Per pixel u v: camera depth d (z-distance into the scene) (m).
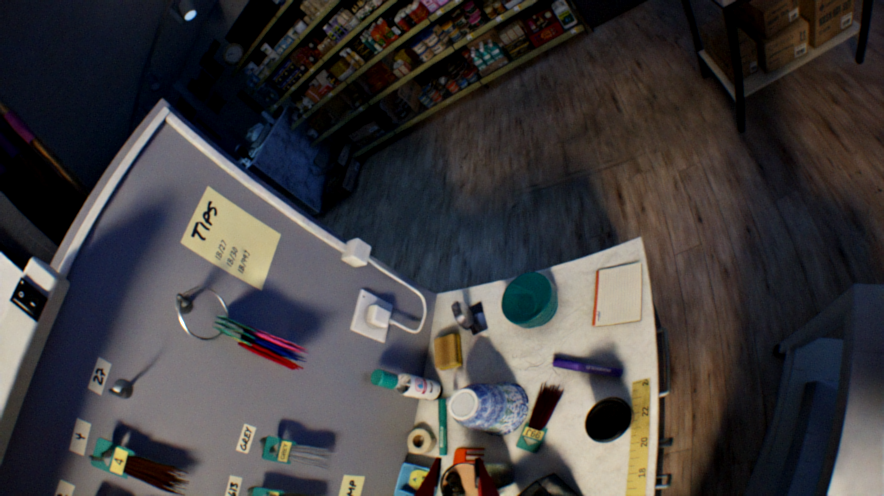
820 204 0.548
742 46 0.862
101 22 1.192
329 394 0.473
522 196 1.911
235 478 0.279
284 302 0.498
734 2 0.668
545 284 0.536
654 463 0.230
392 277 0.680
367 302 0.612
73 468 0.129
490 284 0.692
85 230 0.287
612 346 0.418
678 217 1.114
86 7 0.959
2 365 0.094
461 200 2.274
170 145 0.444
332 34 2.821
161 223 0.393
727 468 0.360
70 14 0.862
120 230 0.338
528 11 2.690
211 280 0.422
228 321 0.391
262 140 3.451
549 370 0.470
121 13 1.356
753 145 0.926
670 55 1.583
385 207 2.883
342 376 0.508
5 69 0.587
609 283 0.489
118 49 1.634
